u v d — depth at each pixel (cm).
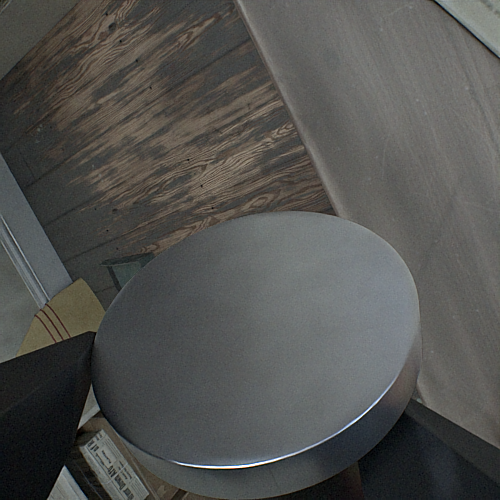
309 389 6.9
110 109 140.9
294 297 8.2
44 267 174.7
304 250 9.0
